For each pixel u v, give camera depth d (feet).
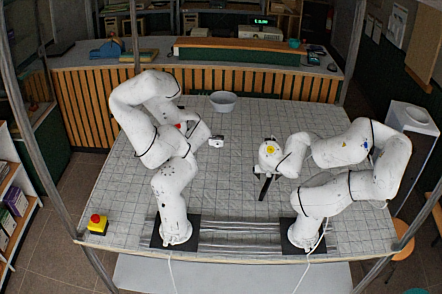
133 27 5.500
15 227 5.807
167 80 2.917
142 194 4.269
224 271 5.169
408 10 7.634
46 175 2.831
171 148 2.958
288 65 6.775
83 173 8.073
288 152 3.042
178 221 3.283
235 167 4.776
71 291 5.195
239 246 3.489
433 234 6.276
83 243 3.548
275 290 4.841
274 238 3.730
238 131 5.526
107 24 11.353
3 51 1.858
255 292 4.820
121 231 3.730
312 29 18.190
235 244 3.508
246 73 6.814
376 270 3.836
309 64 6.957
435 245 6.013
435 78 6.637
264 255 3.470
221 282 4.983
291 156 3.005
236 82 6.978
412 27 7.591
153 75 2.704
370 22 10.923
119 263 5.162
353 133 2.291
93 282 5.469
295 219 3.786
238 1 11.784
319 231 3.621
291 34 12.496
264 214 4.046
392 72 9.446
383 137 2.321
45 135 6.760
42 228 6.404
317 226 3.243
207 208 4.114
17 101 2.194
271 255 3.468
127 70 6.926
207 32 7.545
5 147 5.637
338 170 4.751
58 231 6.409
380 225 3.814
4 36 1.828
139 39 8.171
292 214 4.042
